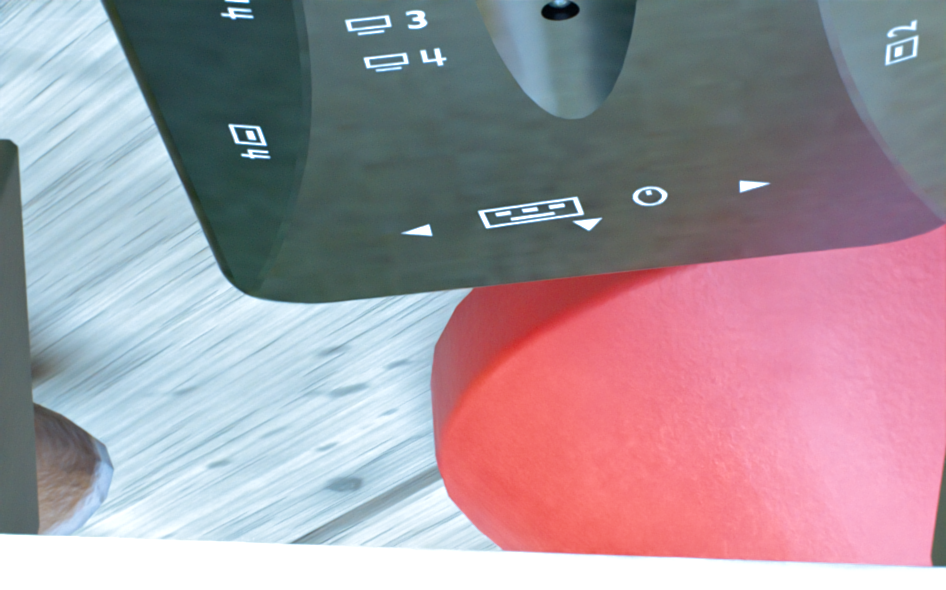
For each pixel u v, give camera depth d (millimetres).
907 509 314
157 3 219
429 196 251
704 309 312
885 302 305
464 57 225
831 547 318
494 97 233
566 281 323
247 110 234
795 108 239
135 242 323
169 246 325
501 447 343
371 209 252
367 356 358
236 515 408
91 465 346
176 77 230
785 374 312
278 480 397
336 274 267
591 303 319
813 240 269
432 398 364
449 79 229
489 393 337
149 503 401
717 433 318
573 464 334
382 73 227
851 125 243
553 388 329
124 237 322
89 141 300
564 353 325
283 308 343
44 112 293
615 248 267
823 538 318
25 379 109
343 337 352
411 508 412
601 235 263
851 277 305
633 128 240
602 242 265
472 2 217
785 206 260
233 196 250
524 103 234
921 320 306
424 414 378
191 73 229
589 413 327
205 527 412
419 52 224
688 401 318
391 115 234
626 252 268
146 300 338
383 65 226
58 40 280
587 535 341
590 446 330
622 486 330
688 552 330
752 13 222
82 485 344
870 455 312
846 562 319
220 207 253
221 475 393
